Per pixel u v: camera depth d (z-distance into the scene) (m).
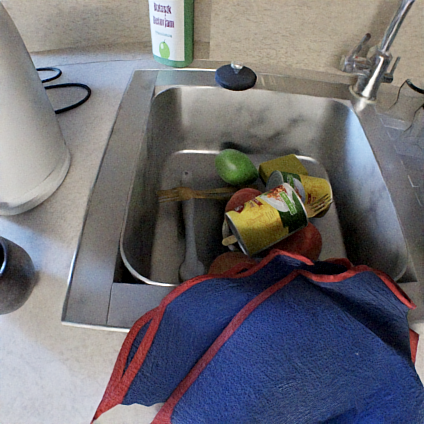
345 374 0.223
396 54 0.530
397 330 0.272
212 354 0.259
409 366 0.213
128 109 0.478
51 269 0.324
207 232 0.545
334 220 0.569
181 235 0.540
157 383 0.256
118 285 0.316
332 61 0.567
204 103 0.548
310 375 0.222
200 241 0.535
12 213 0.355
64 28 0.582
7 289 0.255
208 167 0.630
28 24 0.565
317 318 0.246
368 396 0.219
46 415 0.237
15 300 0.267
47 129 0.330
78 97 0.504
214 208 0.574
